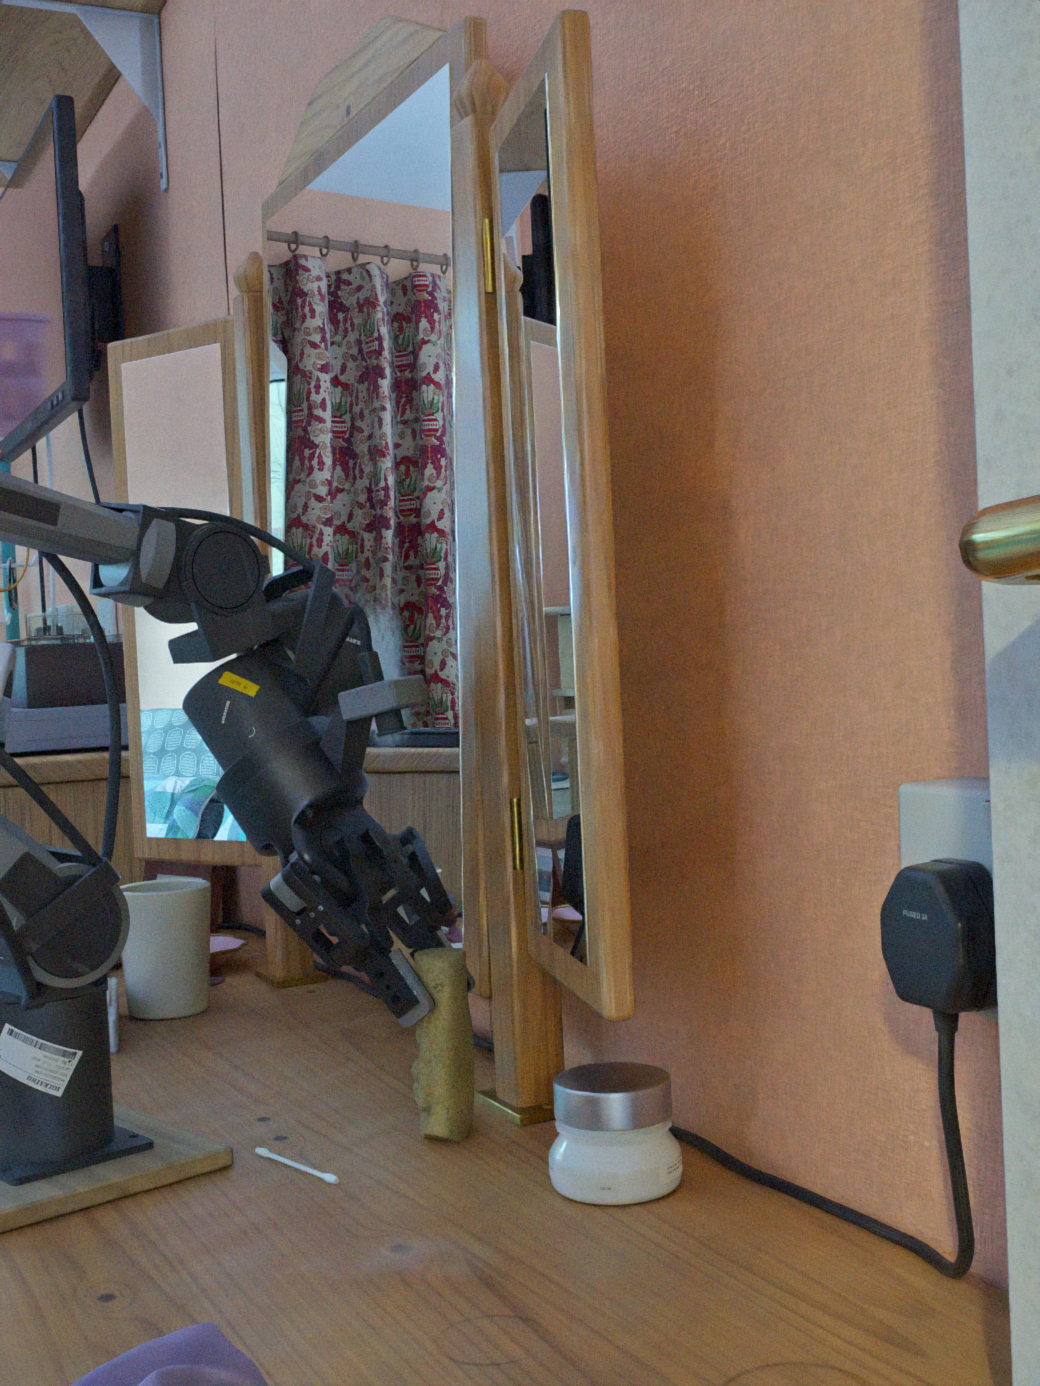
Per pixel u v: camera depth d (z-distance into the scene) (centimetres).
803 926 75.4
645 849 88.3
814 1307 62.5
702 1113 84.4
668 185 82.4
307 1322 63.4
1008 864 40.9
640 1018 89.8
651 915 88.1
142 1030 115.4
